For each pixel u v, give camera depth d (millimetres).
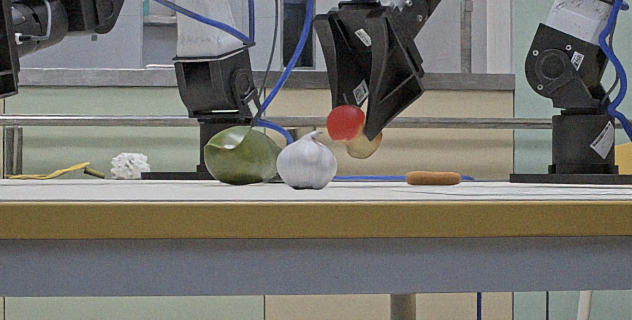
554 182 1699
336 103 1717
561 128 1696
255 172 1787
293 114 4726
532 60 1703
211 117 2078
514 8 4845
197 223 1060
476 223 1093
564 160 1693
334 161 1491
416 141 4790
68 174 4612
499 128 4753
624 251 1180
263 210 1067
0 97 1685
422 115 4793
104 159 4630
